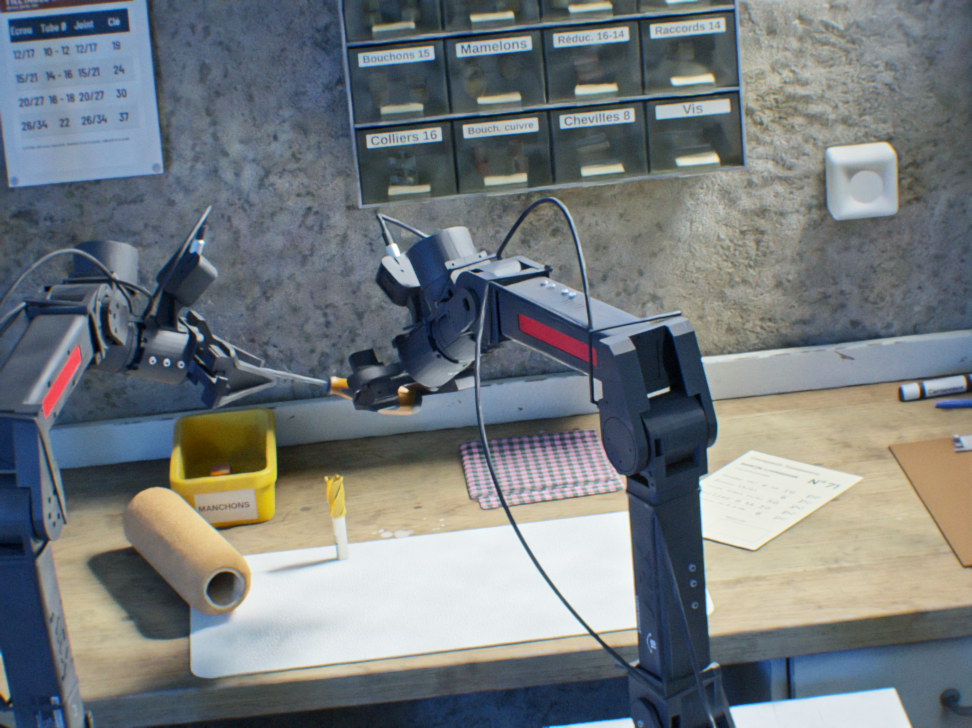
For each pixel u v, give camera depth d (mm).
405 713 3414
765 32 3146
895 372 3274
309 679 2709
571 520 2988
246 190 3165
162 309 2668
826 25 3146
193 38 3099
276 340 3238
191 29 3095
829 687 2789
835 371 3268
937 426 3146
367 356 2729
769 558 2867
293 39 3112
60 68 3089
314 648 2757
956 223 3240
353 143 2983
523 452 3166
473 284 2582
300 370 3253
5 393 2400
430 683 2720
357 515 3054
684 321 2424
